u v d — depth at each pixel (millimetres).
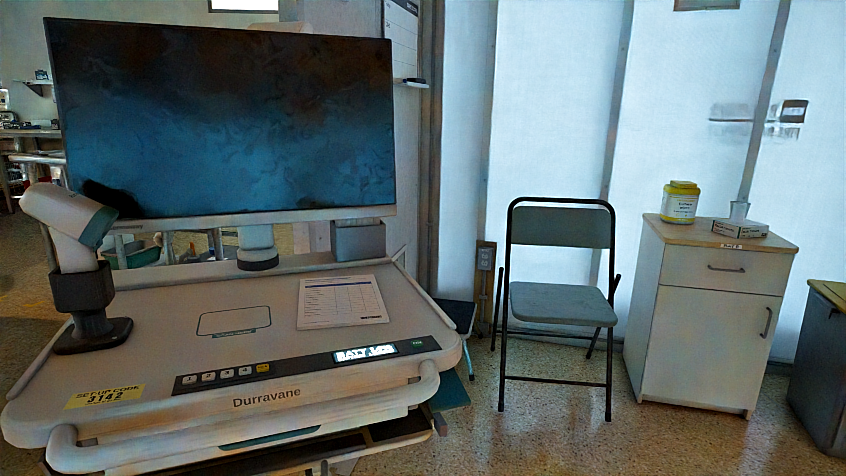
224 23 5009
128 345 647
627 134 2145
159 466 581
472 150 2353
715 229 1859
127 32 686
